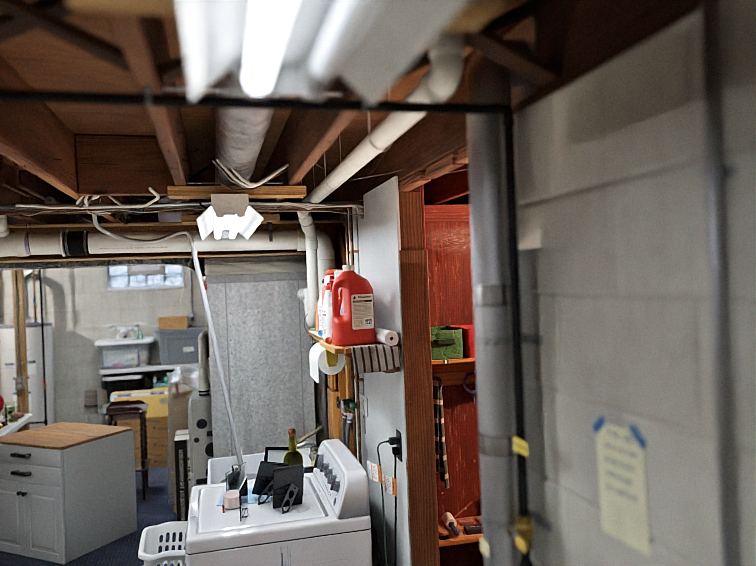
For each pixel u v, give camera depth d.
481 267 1.468
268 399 4.300
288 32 0.775
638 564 1.144
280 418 4.318
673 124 1.013
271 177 2.408
